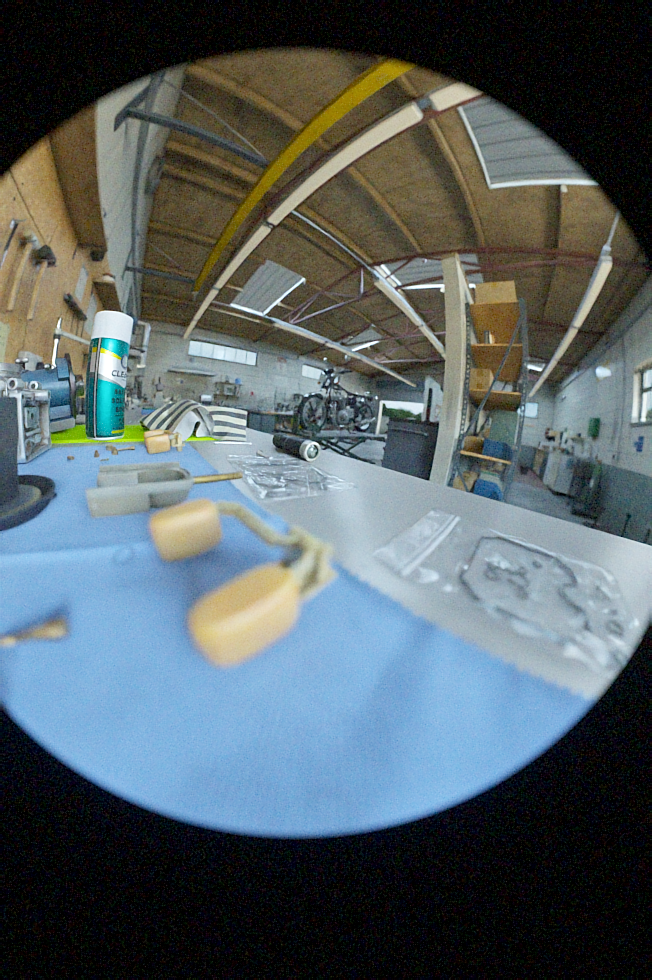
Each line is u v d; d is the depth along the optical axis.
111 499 0.085
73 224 0.385
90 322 1.044
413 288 3.579
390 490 0.182
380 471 0.249
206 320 5.221
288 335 6.533
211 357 5.985
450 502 0.156
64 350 0.742
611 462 1.206
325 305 4.830
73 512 0.078
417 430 1.561
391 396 10.276
